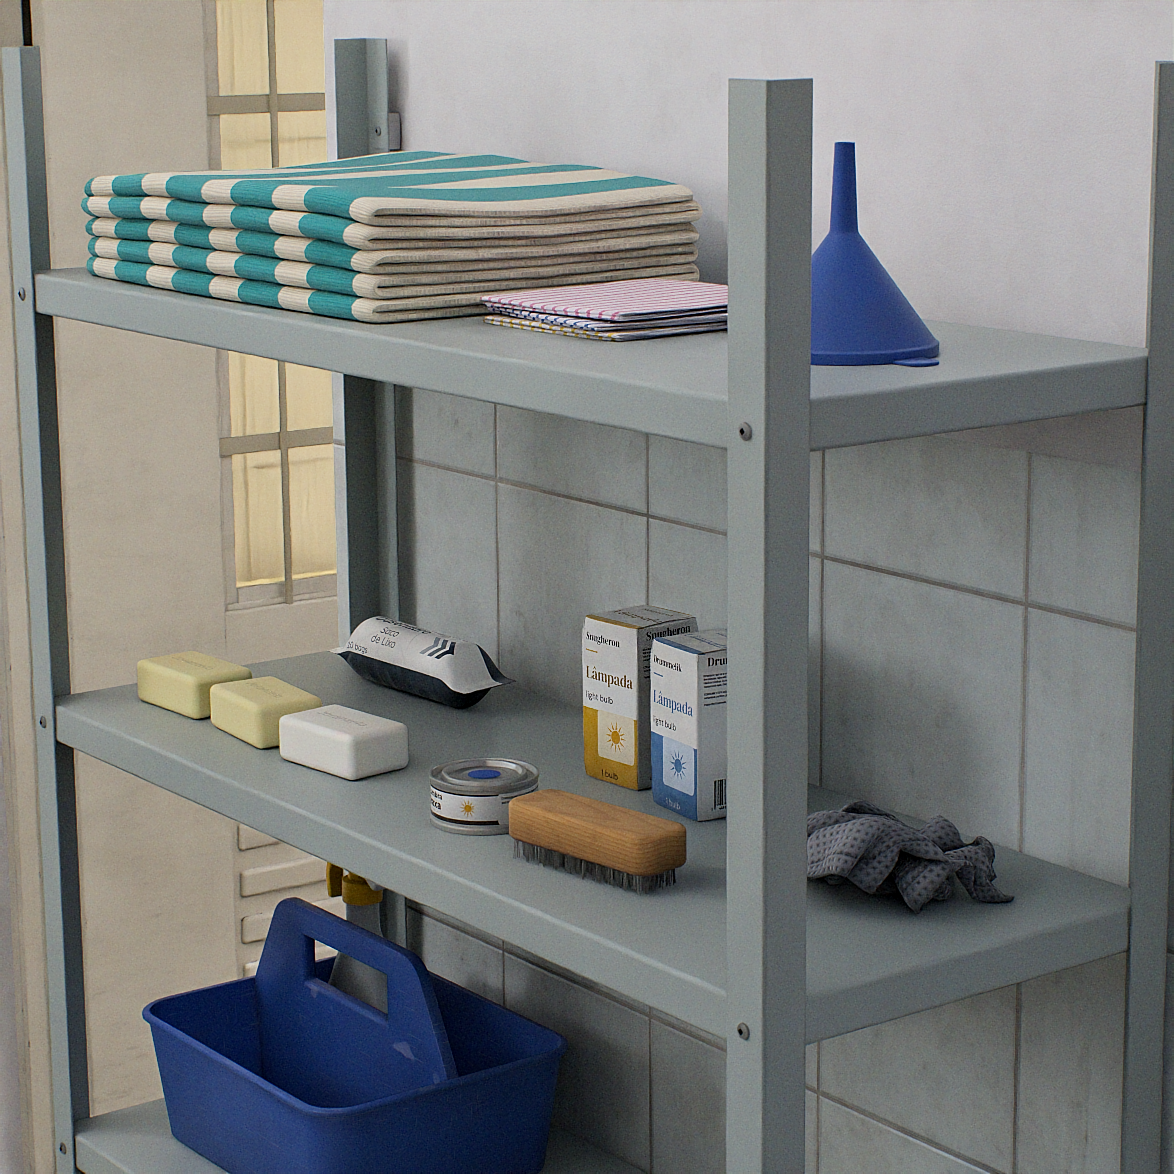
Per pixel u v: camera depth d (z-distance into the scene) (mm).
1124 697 1837
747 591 1583
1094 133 1797
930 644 1975
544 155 2259
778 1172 1649
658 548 2205
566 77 2223
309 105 3458
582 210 1981
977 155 1881
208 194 2033
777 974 1623
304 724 2113
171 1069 2337
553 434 2295
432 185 2037
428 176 2080
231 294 2033
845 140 1980
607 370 1686
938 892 1786
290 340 1941
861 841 1754
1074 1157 1929
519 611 2366
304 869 3624
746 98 1530
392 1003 2253
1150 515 1746
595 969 1752
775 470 1562
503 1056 2350
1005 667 1920
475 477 2391
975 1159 2008
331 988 2339
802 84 1530
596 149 2204
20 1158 3529
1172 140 1704
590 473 2262
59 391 3328
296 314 1967
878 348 1699
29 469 2279
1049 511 1868
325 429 3544
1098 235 1805
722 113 2080
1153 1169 1846
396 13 2397
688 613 2186
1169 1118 1854
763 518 1564
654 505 2202
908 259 1945
